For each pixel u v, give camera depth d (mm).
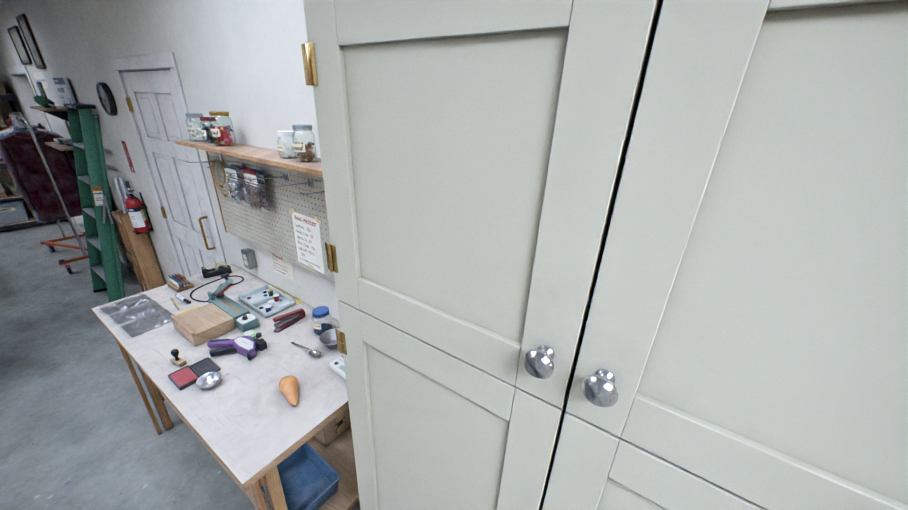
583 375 379
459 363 488
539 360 368
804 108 228
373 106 439
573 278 350
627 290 323
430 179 424
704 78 245
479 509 588
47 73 3487
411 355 547
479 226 405
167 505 1778
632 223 302
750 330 284
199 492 1840
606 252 323
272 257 1941
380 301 549
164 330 1633
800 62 223
